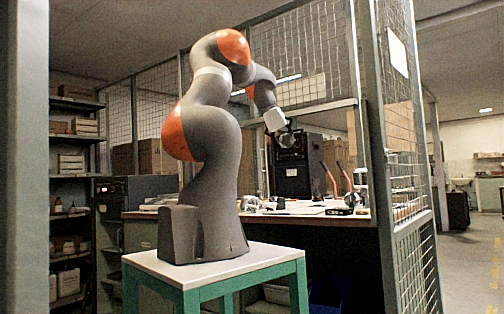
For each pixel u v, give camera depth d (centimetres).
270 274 83.8
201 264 83.3
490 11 246.4
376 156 102.5
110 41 274.9
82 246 300.8
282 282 169.0
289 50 317.1
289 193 302.4
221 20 250.5
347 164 592.1
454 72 422.4
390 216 100.3
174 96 451.6
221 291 74.0
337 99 532.7
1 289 18.4
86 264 337.2
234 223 92.4
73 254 288.0
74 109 340.5
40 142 21.1
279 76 395.4
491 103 645.6
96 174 310.4
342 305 132.5
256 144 221.9
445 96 558.6
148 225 198.0
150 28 256.5
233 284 76.3
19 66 19.9
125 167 352.5
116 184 237.9
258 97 156.9
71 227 329.2
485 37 314.2
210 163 91.6
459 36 308.1
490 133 787.5
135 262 90.4
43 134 21.3
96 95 359.2
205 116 92.1
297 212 146.1
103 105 322.6
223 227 89.1
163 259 88.8
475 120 806.7
